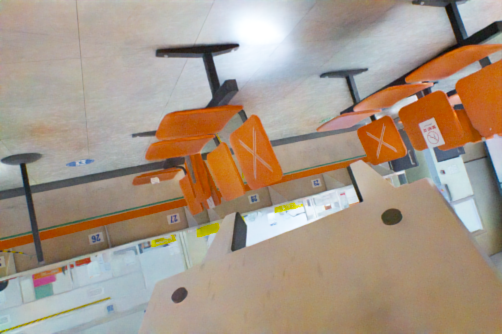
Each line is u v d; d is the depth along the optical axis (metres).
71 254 4.623
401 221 0.114
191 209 3.878
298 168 6.012
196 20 1.939
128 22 1.799
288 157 5.991
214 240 0.185
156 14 1.795
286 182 5.882
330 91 3.988
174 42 2.101
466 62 2.391
